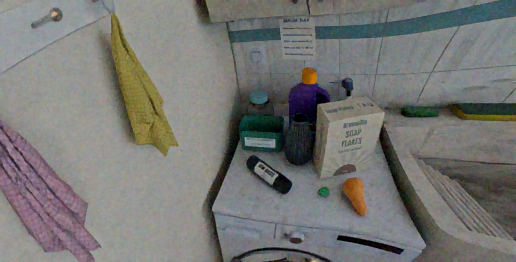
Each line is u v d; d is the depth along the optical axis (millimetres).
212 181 900
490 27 553
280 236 689
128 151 496
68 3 337
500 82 601
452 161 665
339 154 634
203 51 785
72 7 344
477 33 567
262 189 768
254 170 813
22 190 259
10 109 294
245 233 739
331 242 586
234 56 1051
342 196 611
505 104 607
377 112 532
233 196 789
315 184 693
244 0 623
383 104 776
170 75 618
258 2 605
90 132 413
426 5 574
